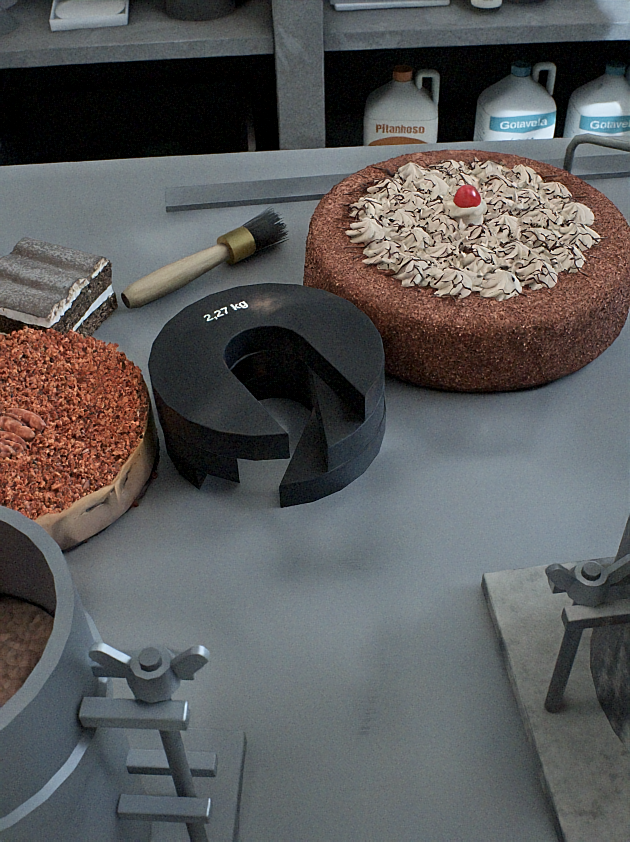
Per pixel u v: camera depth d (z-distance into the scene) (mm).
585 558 565
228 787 457
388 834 451
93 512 572
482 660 517
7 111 2412
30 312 670
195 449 582
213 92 2514
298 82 2013
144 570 566
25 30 2025
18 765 304
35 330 670
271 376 657
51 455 587
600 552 568
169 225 833
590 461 621
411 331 646
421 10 2045
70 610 319
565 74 2643
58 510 555
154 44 1964
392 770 474
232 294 652
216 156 919
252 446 560
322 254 695
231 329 624
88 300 708
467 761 476
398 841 448
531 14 2019
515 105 2248
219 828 443
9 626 377
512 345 641
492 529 582
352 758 479
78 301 695
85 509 567
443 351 647
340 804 462
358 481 613
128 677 325
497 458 625
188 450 588
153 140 2577
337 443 579
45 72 2557
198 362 602
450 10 2042
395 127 2265
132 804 380
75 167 911
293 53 1969
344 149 922
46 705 304
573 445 631
